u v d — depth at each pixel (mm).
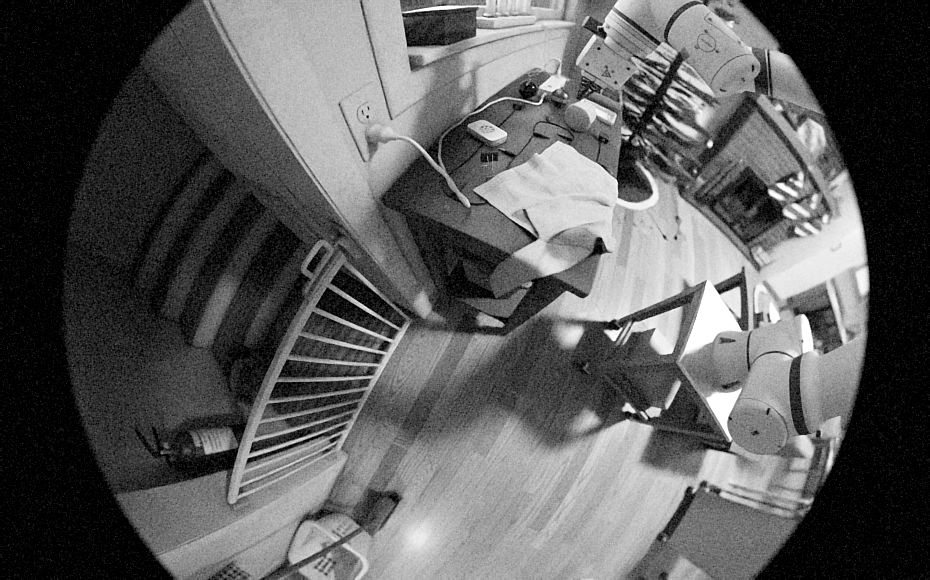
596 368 821
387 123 299
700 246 1231
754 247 1112
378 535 724
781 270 837
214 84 87
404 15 192
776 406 119
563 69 1087
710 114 796
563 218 346
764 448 121
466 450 895
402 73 242
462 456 886
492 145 424
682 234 1255
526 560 664
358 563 580
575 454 866
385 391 982
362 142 276
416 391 984
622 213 1295
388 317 1093
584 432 899
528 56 551
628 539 636
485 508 794
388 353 945
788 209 547
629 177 1323
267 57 85
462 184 381
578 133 458
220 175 803
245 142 217
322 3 77
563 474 836
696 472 719
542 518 759
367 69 197
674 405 896
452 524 764
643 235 1241
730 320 420
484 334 1063
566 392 967
